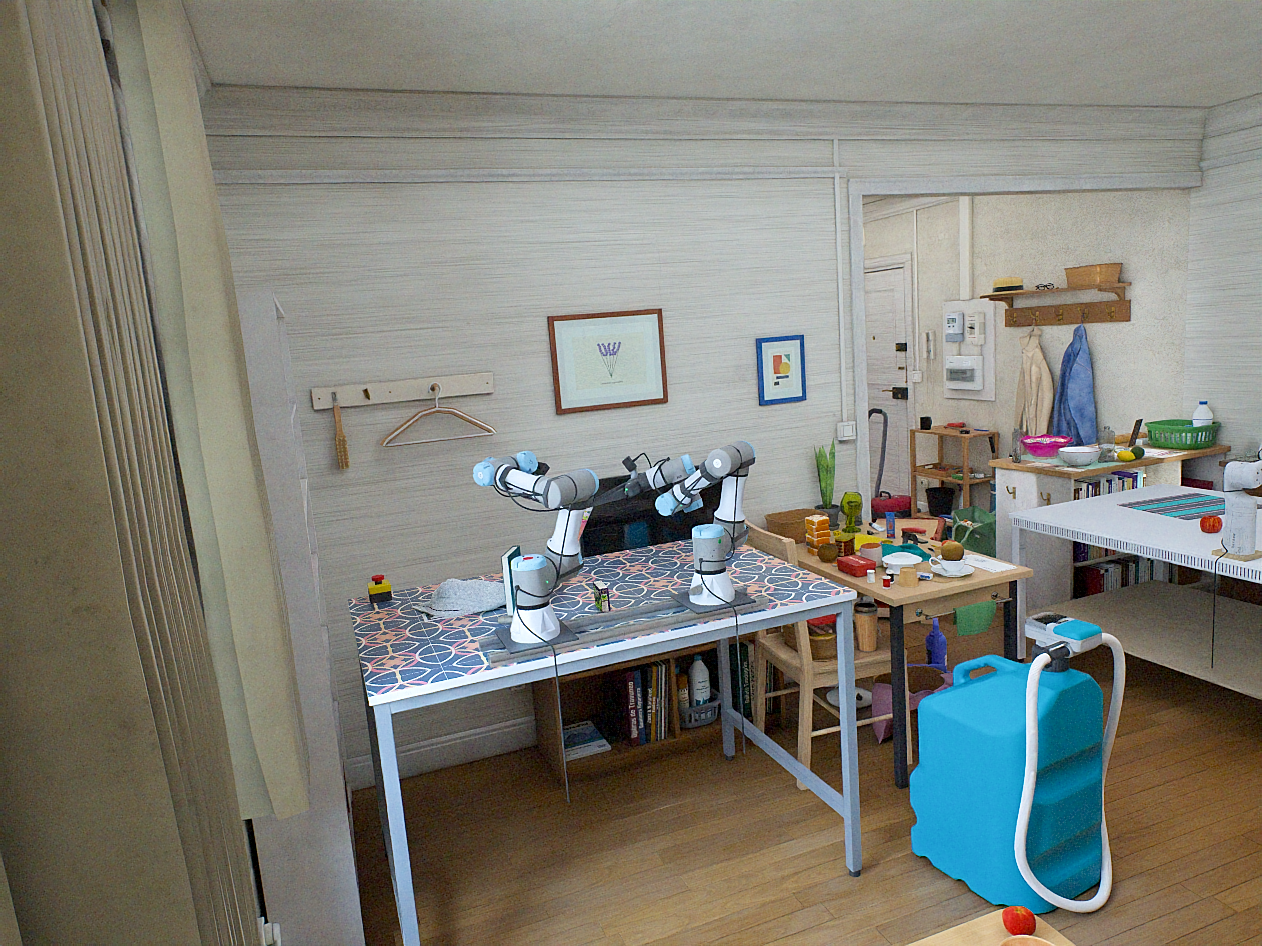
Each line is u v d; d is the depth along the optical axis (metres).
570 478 2.130
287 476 2.130
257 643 1.766
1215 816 2.787
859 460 4.017
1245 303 4.452
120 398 0.658
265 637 1.773
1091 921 2.361
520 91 3.115
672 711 3.418
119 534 0.607
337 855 2.298
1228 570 3.046
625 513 3.447
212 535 1.740
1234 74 3.746
